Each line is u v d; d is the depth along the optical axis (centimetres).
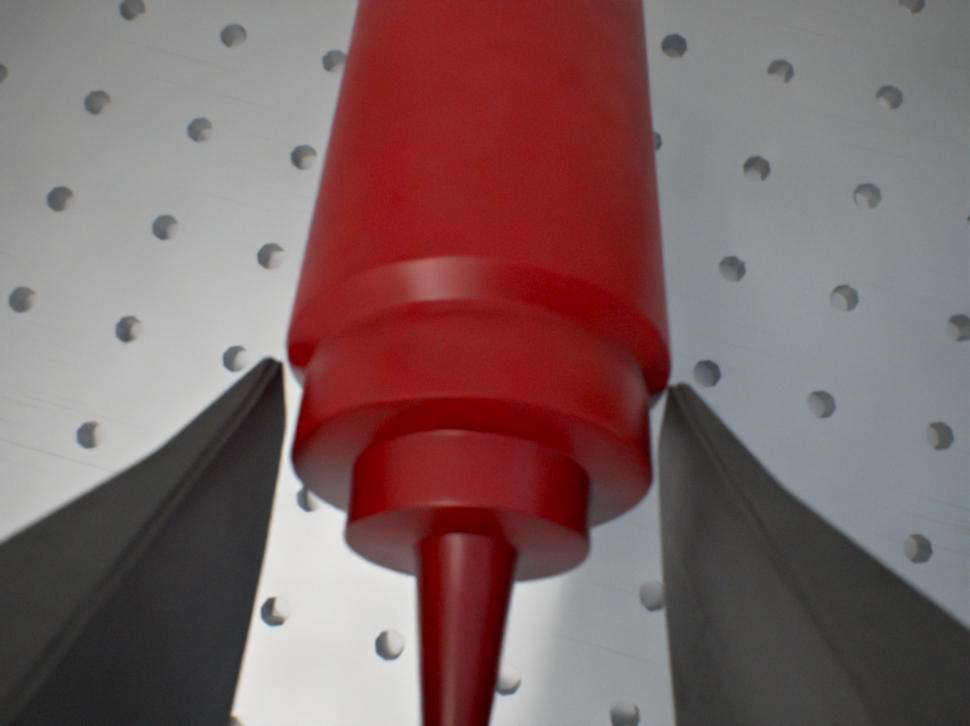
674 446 10.8
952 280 35.4
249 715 33.0
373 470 9.3
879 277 35.5
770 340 35.1
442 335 8.8
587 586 33.6
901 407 34.6
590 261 9.3
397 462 9.1
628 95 11.6
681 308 35.4
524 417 8.7
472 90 10.4
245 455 9.6
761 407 34.7
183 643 8.2
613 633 33.2
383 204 9.7
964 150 36.4
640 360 10.2
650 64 37.4
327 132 37.1
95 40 38.0
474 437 9.0
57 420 35.1
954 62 37.1
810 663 6.8
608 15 12.2
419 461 9.0
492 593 9.2
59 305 35.9
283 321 35.6
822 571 7.4
